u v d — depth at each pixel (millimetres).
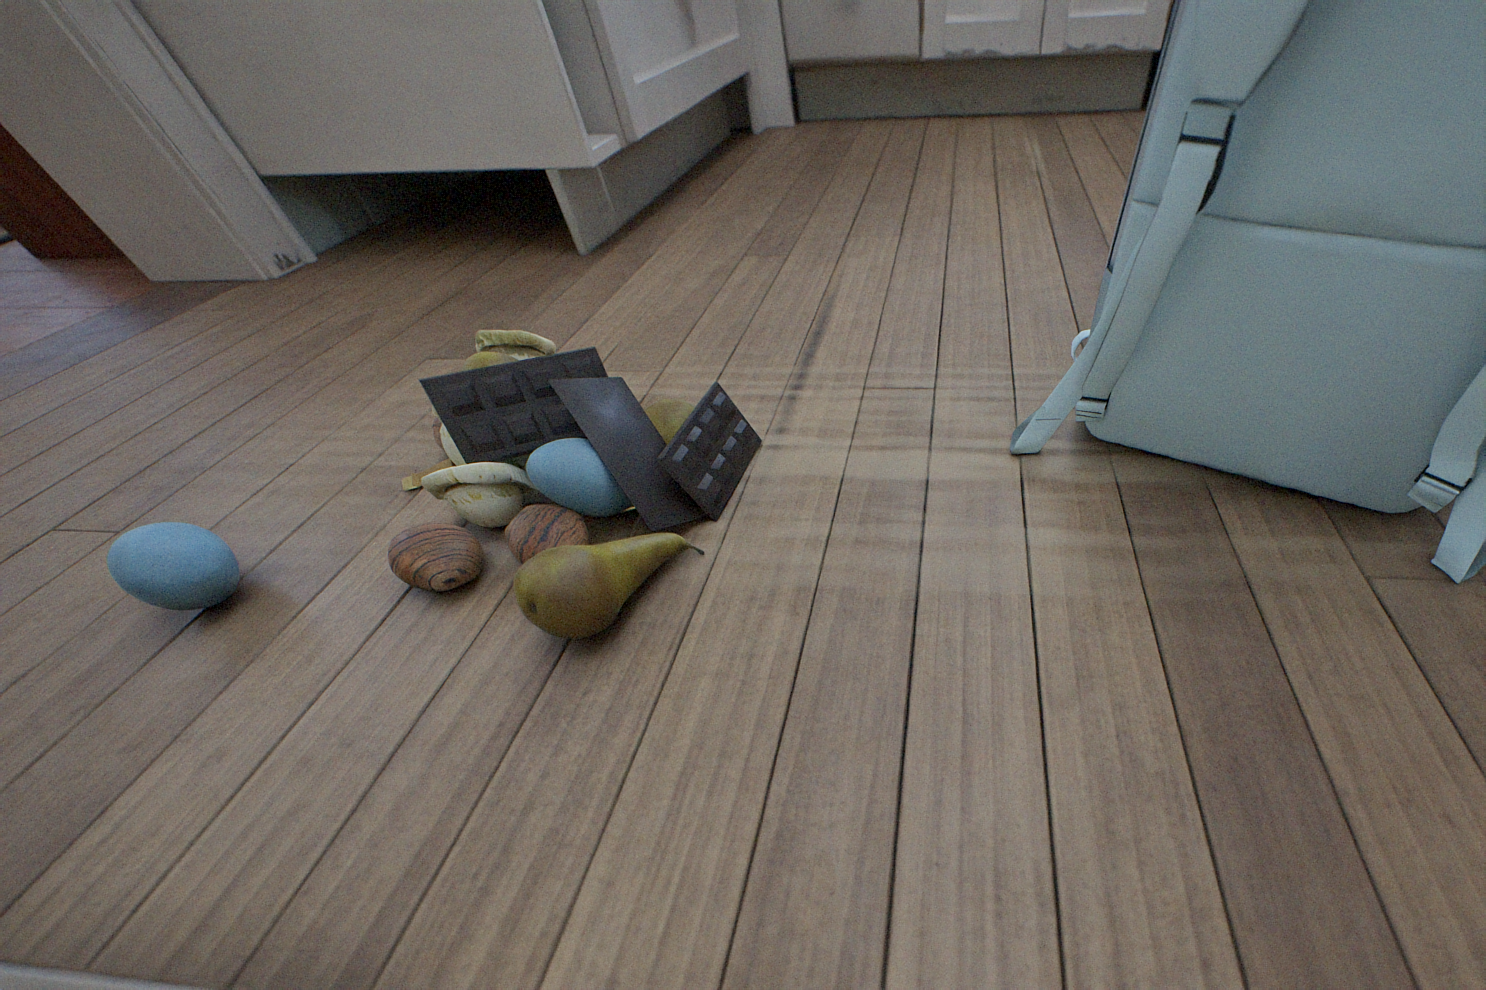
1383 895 270
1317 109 292
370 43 711
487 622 403
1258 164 318
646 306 746
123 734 355
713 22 1111
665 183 1096
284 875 296
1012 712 341
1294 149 306
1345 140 293
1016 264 790
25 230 937
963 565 421
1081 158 1131
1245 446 436
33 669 392
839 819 303
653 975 261
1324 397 382
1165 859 284
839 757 326
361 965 268
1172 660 360
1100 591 400
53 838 313
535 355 591
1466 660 352
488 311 755
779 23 1286
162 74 729
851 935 268
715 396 484
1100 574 410
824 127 1404
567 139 770
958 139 1272
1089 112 1399
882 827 300
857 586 411
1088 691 348
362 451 550
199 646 399
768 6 1266
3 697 376
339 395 623
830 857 291
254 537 473
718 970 261
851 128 1385
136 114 718
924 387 587
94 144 743
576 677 369
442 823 310
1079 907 272
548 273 836
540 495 495
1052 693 348
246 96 763
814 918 273
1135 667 358
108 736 354
